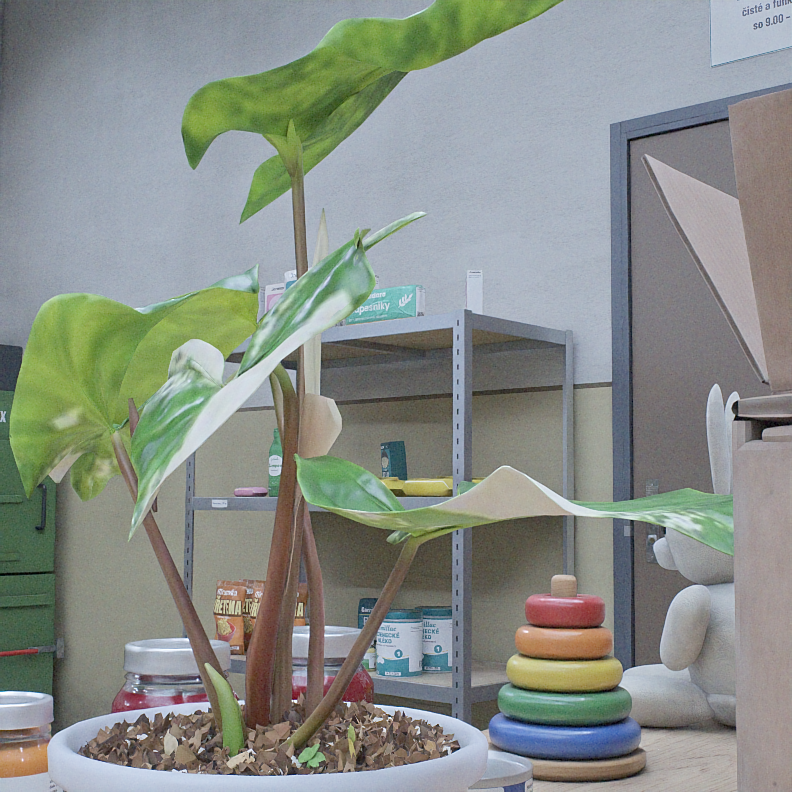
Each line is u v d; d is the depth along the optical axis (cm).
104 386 38.4
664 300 337.9
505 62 380.6
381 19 36.6
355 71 38.0
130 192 505.5
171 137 489.9
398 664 326.5
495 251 377.9
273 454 368.2
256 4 461.3
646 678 104.5
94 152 524.8
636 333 343.0
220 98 36.4
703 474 326.4
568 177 362.0
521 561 363.2
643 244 343.6
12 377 527.3
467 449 314.3
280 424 40.5
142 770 31.6
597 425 349.3
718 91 331.5
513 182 375.3
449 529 32.7
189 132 37.5
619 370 344.4
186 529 383.5
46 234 544.9
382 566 399.3
